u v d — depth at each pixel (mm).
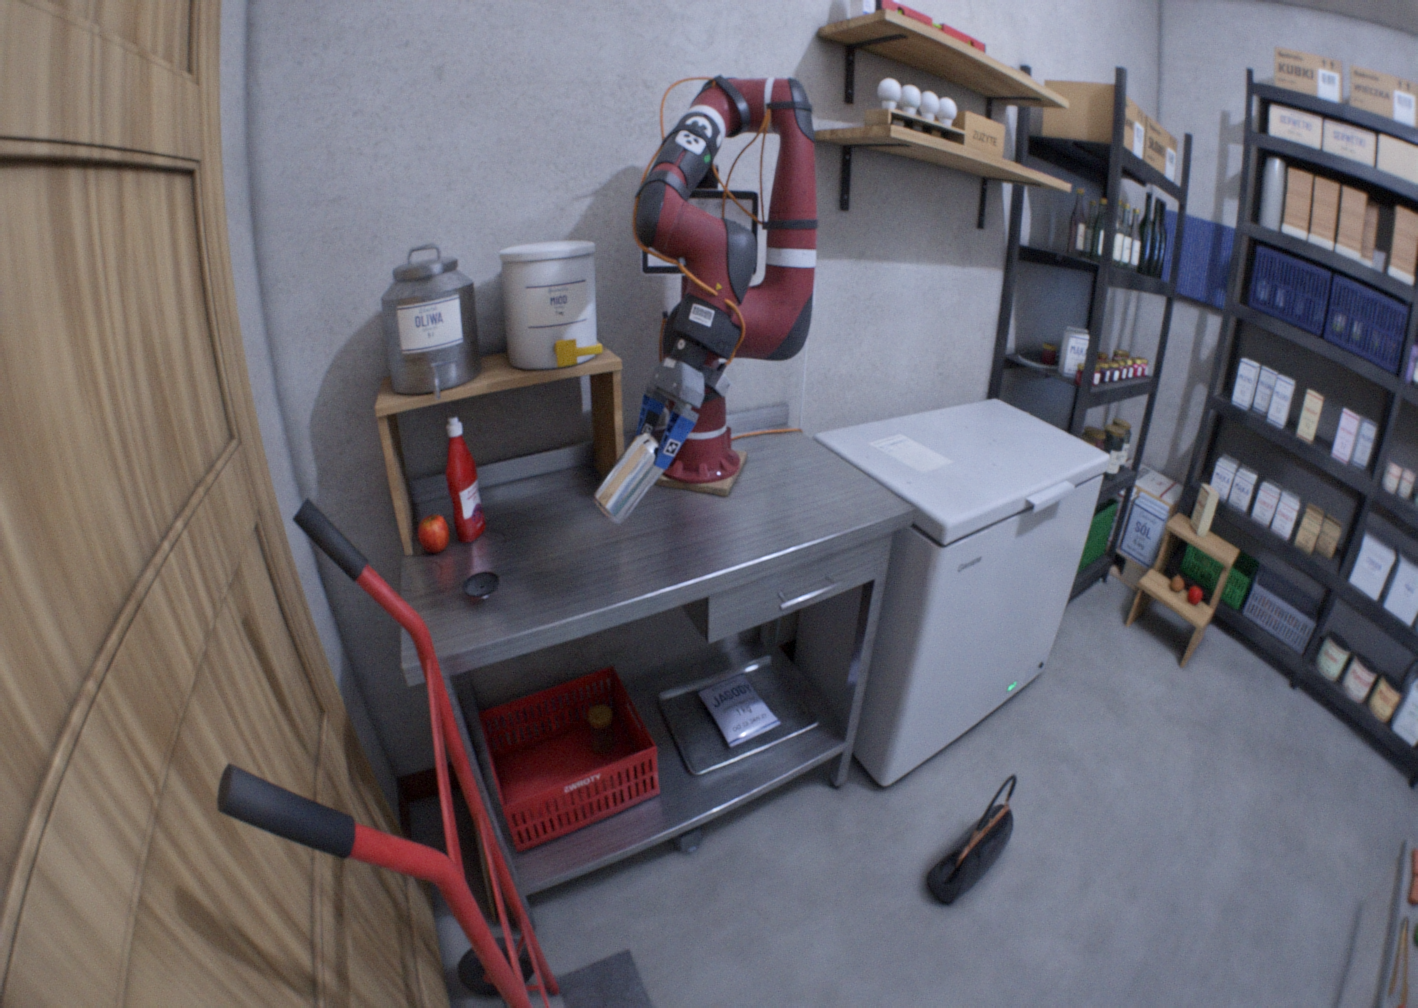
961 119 1302
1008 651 1691
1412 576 1138
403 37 840
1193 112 1979
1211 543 1972
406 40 845
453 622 880
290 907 503
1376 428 1340
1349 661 1614
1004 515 1340
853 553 1227
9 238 156
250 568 665
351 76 819
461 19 882
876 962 1178
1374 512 1486
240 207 745
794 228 1039
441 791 495
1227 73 1712
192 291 517
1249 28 1491
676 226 797
